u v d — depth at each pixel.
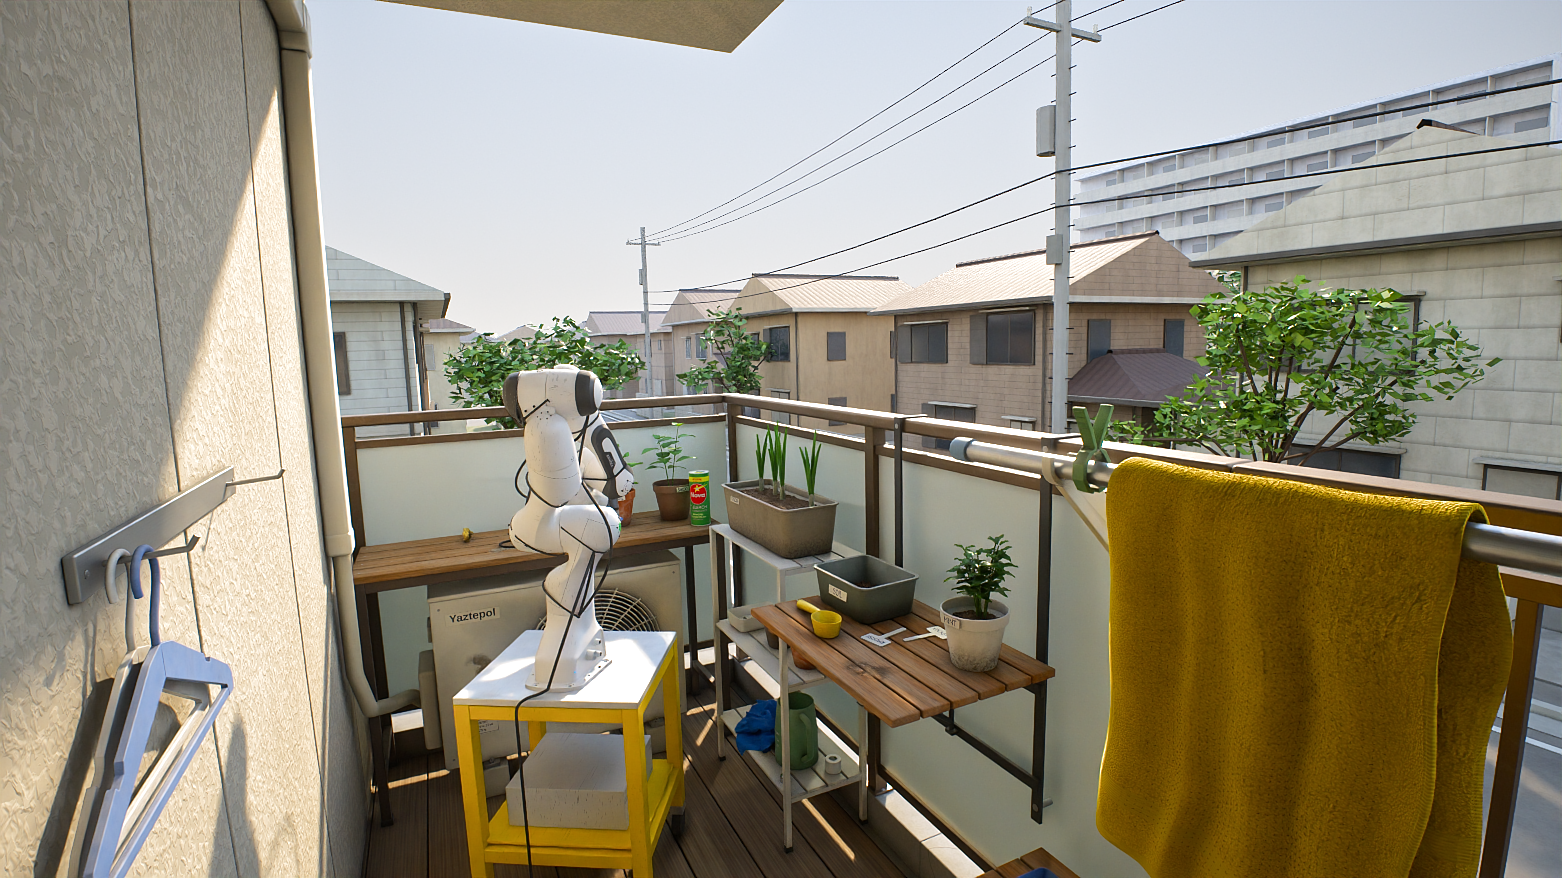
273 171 1.489
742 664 2.775
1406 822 0.519
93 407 0.622
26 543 0.500
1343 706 0.553
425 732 2.112
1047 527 1.287
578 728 2.265
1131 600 0.725
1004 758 1.423
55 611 0.530
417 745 2.345
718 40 2.593
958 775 1.639
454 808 2.070
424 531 2.321
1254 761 0.618
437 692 2.119
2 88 0.504
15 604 0.479
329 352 1.731
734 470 2.720
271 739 1.108
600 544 1.653
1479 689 0.510
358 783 1.922
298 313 1.671
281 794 1.130
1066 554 1.304
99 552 0.590
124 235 0.714
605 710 1.531
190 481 0.858
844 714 2.110
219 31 1.118
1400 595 0.517
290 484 1.434
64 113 0.598
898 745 1.858
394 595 2.299
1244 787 0.628
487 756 2.147
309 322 1.704
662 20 2.416
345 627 1.816
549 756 1.776
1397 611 0.519
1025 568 1.400
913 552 1.736
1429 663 0.504
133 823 0.567
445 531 2.350
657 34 2.525
